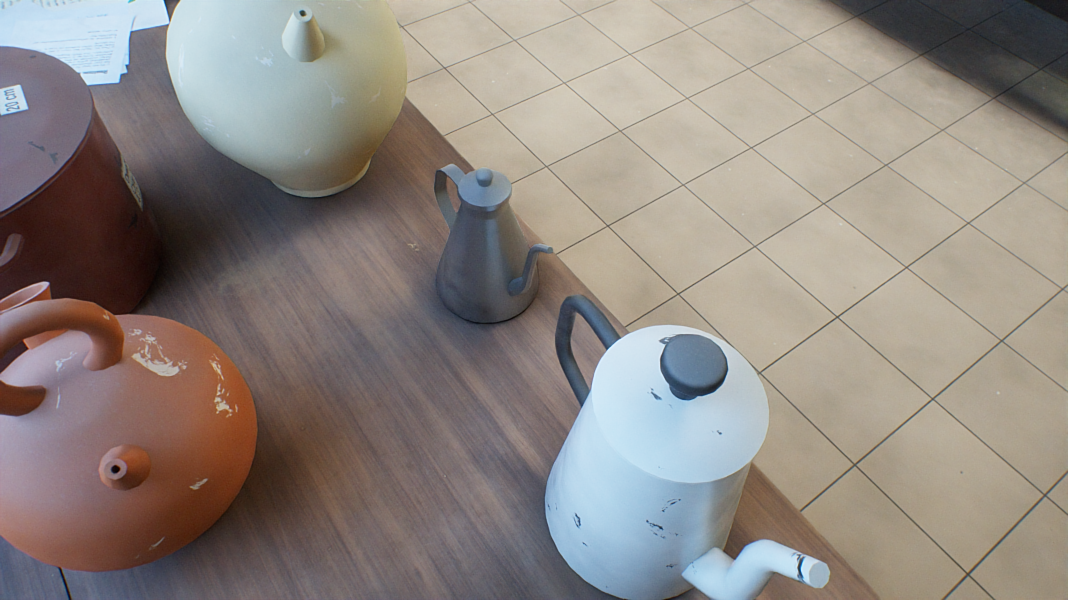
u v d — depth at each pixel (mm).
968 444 1132
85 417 352
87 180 491
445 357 555
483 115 1574
